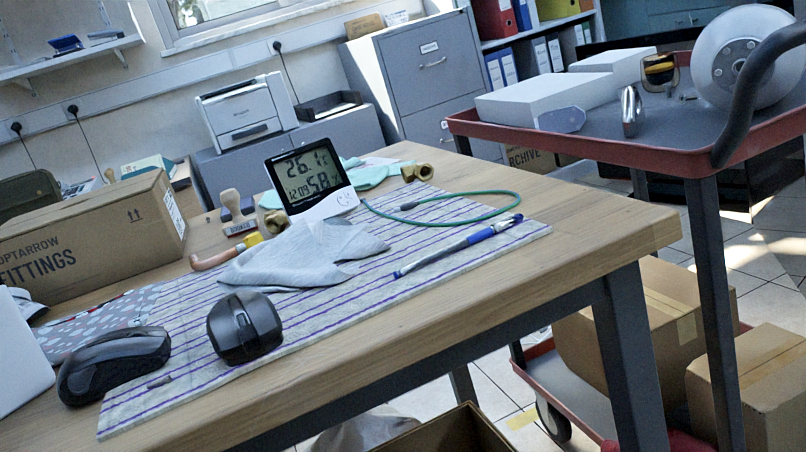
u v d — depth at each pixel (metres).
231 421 0.447
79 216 0.826
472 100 2.594
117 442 0.450
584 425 1.176
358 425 1.113
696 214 0.681
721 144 0.625
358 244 0.651
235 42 2.799
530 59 3.018
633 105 0.851
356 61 2.711
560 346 1.397
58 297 0.844
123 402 0.496
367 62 2.559
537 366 1.449
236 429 0.450
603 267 0.530
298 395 0.461
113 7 2.603
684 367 1.165
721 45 0.751
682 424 1.142
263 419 0.456
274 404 0.456
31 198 2.107
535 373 1.426
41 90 2.583
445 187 0.828
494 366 1.835
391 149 1.181
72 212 0.834
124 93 2.658
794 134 0.682
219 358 0.521
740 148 0.659
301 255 0.674
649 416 0.633
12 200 2.083
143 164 2.182
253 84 2.756
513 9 2.948
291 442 0.507
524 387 1.698
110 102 2.648
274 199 1.020
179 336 0.593
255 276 0.638
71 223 0.826
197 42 2.714
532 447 1.471
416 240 0.655
